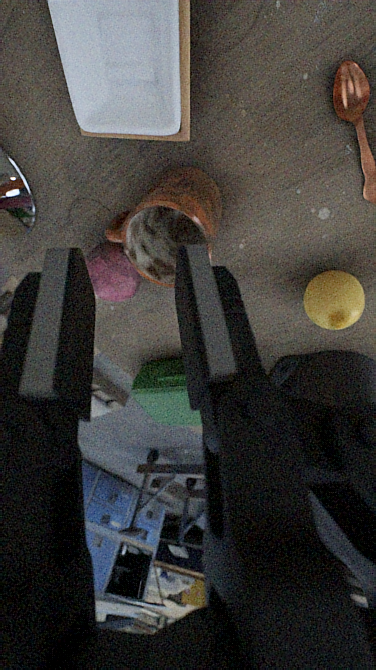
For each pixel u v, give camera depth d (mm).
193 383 59
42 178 307
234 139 243
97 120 215
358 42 188
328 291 273
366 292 323
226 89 220
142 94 216
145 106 215
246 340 57
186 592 11998
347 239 284
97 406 2101
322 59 197
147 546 4667
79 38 190
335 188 253
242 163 255
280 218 283
